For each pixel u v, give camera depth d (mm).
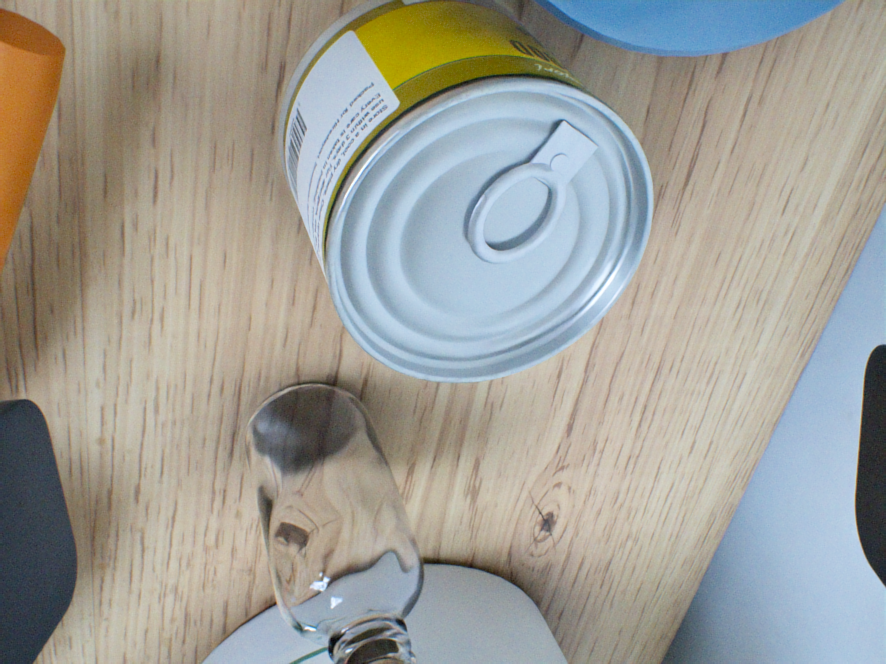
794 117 289
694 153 285
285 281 268
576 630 420
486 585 361
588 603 410
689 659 473
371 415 308
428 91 189
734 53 269
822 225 319
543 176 203
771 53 273
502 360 233
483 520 356
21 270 243
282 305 273
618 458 359
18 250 239
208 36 223
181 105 230
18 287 245
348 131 198
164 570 321
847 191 313
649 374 336
